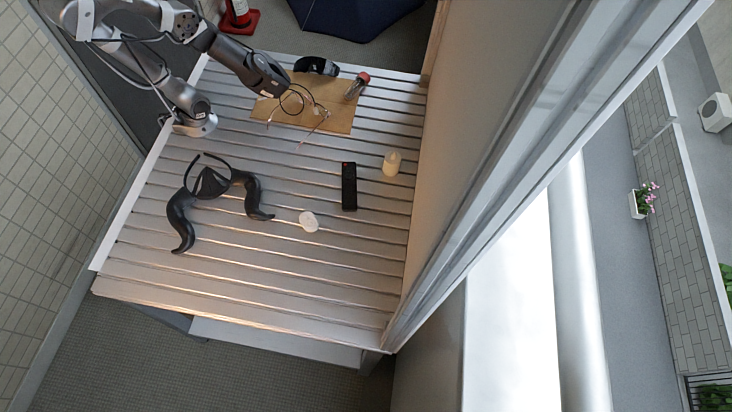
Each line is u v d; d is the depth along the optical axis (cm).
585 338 42.8
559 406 57.0
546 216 71.5
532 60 19.2
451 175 53.6
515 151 21.4
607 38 15.6
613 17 14.1
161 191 103.5
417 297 47.6
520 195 24.9
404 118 117.5
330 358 134.0
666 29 14.2
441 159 65.9
